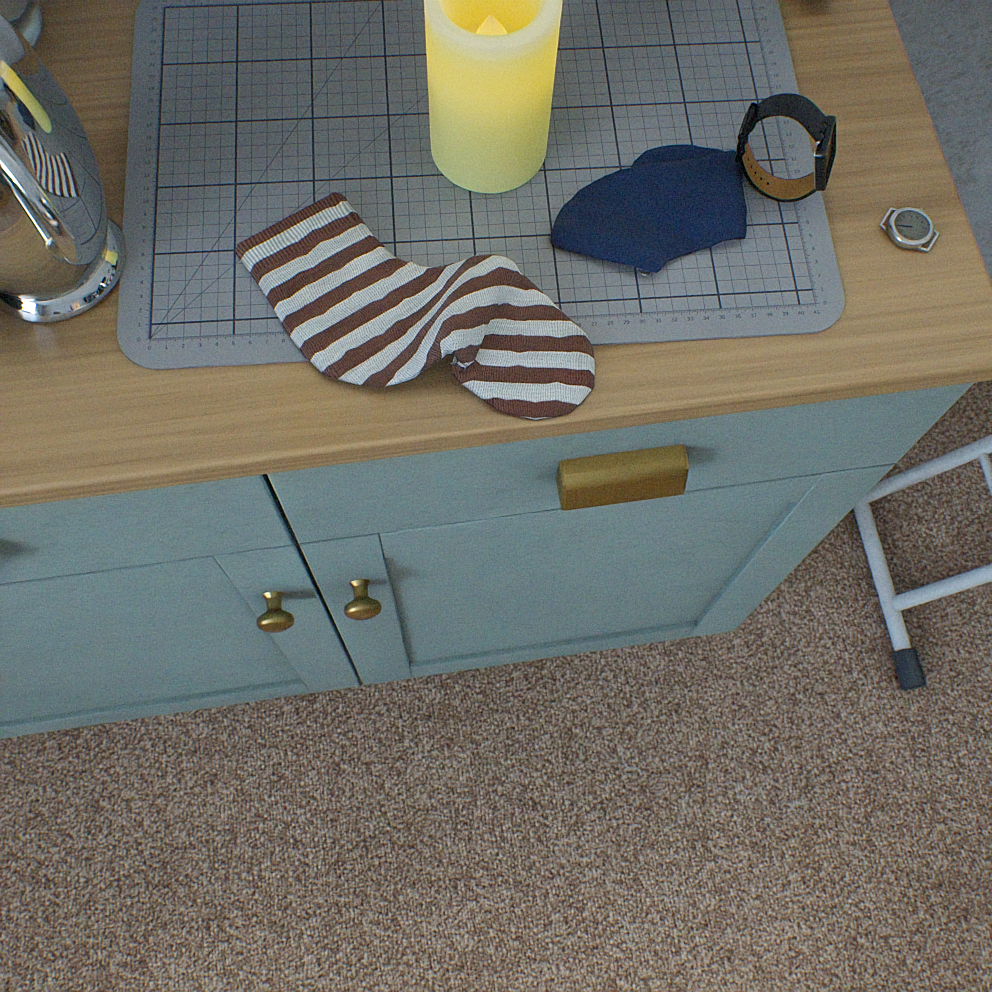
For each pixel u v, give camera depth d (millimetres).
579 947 1290
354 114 711
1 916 1281
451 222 682
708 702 1402
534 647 1265
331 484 698
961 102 1108
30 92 521
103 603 876
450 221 683
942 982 1288
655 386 647
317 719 1378
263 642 1068
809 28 753
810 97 731
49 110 535
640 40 741
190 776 1347
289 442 626
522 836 1334
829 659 1428
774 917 1309
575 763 1368
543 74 611
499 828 1336
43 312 643
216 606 931
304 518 748
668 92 726
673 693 1404
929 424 766
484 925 1295
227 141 699
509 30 640
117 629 950
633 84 727
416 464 689
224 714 1376
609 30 744
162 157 693
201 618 958
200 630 993
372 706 1386
